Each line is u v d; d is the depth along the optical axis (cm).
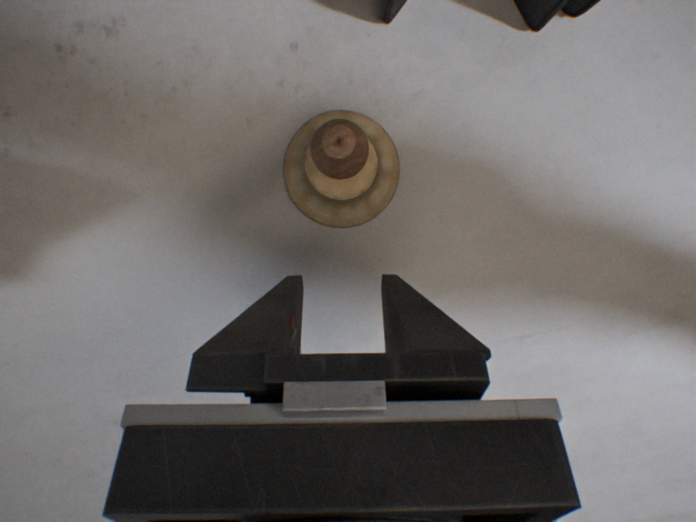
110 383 35.1
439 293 34.5
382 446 10.1
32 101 32.6
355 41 32.3
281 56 32.4
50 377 35.0
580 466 36.2
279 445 10.1
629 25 32.3
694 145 33.4
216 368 11.2
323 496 9.4
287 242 33.9
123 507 9.3
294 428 10.3
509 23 32.3
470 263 34.2
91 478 36.0
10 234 33.7
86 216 33.6
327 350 34.9
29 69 32.3
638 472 36.4
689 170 33.6
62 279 34.1
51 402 35.2
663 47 32.5
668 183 33.7
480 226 33.9
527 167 33.5
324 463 9.8
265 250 34.0
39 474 35.9
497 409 10.6
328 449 10.0
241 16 32.0
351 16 32.1
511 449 10.0
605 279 34.5
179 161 33.2
